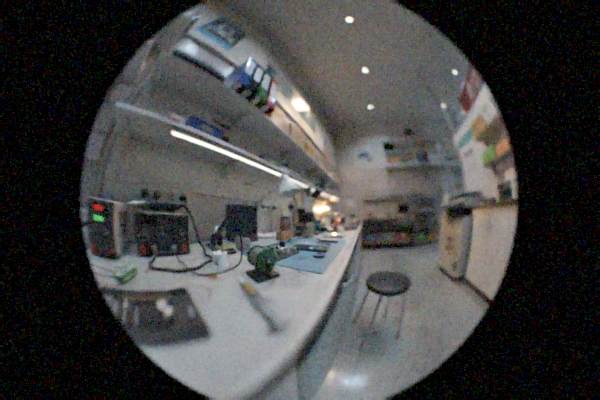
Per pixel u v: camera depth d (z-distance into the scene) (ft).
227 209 2.038
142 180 0.945
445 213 3.518
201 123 1.282
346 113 10.950
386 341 1.286
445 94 3.962
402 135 10.105
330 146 11.401
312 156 4.848
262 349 0.233
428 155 8.096
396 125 10.417
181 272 0.625
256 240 2.219
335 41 3.837
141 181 0.931
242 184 2.789
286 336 0.314
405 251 7.312
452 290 1.559
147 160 1.016
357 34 2.916
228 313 0.398
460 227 2.263
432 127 8.150
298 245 1.817
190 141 1.355
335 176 8.409
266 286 0.720
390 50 3.232
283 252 1.386
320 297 0.601
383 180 10.960
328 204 8.841
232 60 2.009
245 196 2.790
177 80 0.924
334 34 3.305
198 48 1.062
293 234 2.702
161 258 0.712
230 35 1.616
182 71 0.813
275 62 4.062
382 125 11.208
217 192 2.174
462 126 2.318
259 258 0.816
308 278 0.856
